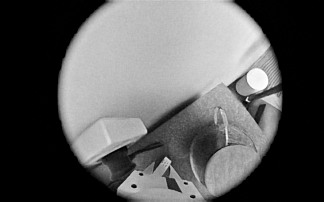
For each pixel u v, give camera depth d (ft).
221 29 0.298
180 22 0.195
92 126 0.314
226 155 0.411
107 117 0.349
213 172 0.408
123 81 0.247
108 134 0.301
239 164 0.388
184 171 0.794
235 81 3.577
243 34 0.432
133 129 0.441
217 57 0.493
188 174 0.782
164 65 0.293
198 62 0.413
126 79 0.248
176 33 0.216
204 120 0.847
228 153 0.411
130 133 0.404
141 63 0.233
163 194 0.190
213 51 0.406
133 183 0.306
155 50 0.224
